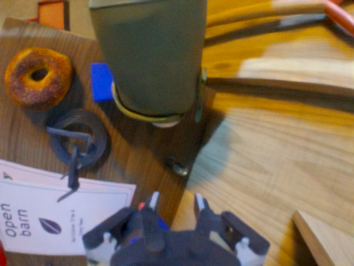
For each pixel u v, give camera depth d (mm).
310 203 167
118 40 115
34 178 207
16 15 585
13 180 185
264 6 230
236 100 324
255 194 247
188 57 136
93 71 188
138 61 129
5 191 176
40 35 170
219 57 387
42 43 176
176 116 184
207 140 373
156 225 106
